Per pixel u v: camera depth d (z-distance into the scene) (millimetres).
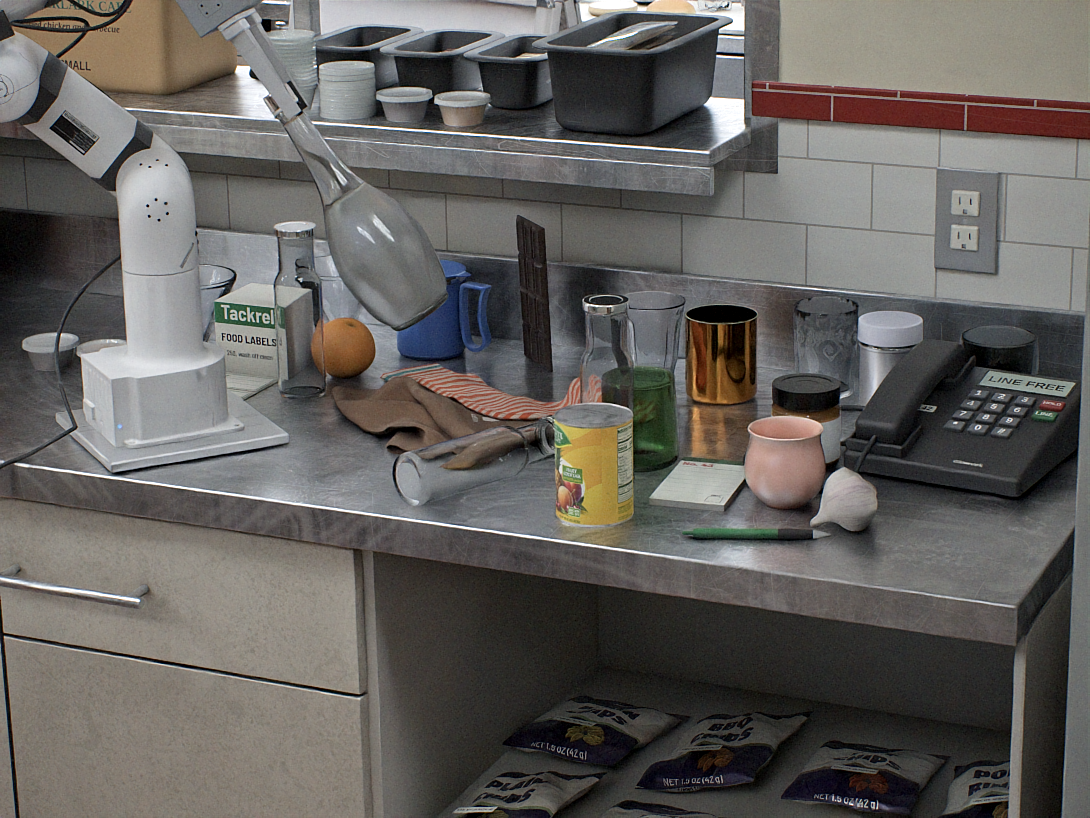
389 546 2593
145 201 2717
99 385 2774
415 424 2776
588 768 2956
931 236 2937
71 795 2874
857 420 2662
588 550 2500
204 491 2667
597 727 2969
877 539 2497
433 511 2593
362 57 3170
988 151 2882
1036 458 2614
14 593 2825
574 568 2512
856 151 2945
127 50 3241
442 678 2824
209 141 3140
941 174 2907
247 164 3281
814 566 2433
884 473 2653
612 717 2998
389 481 2680
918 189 2928
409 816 2788
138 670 2784
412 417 2832
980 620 2352
